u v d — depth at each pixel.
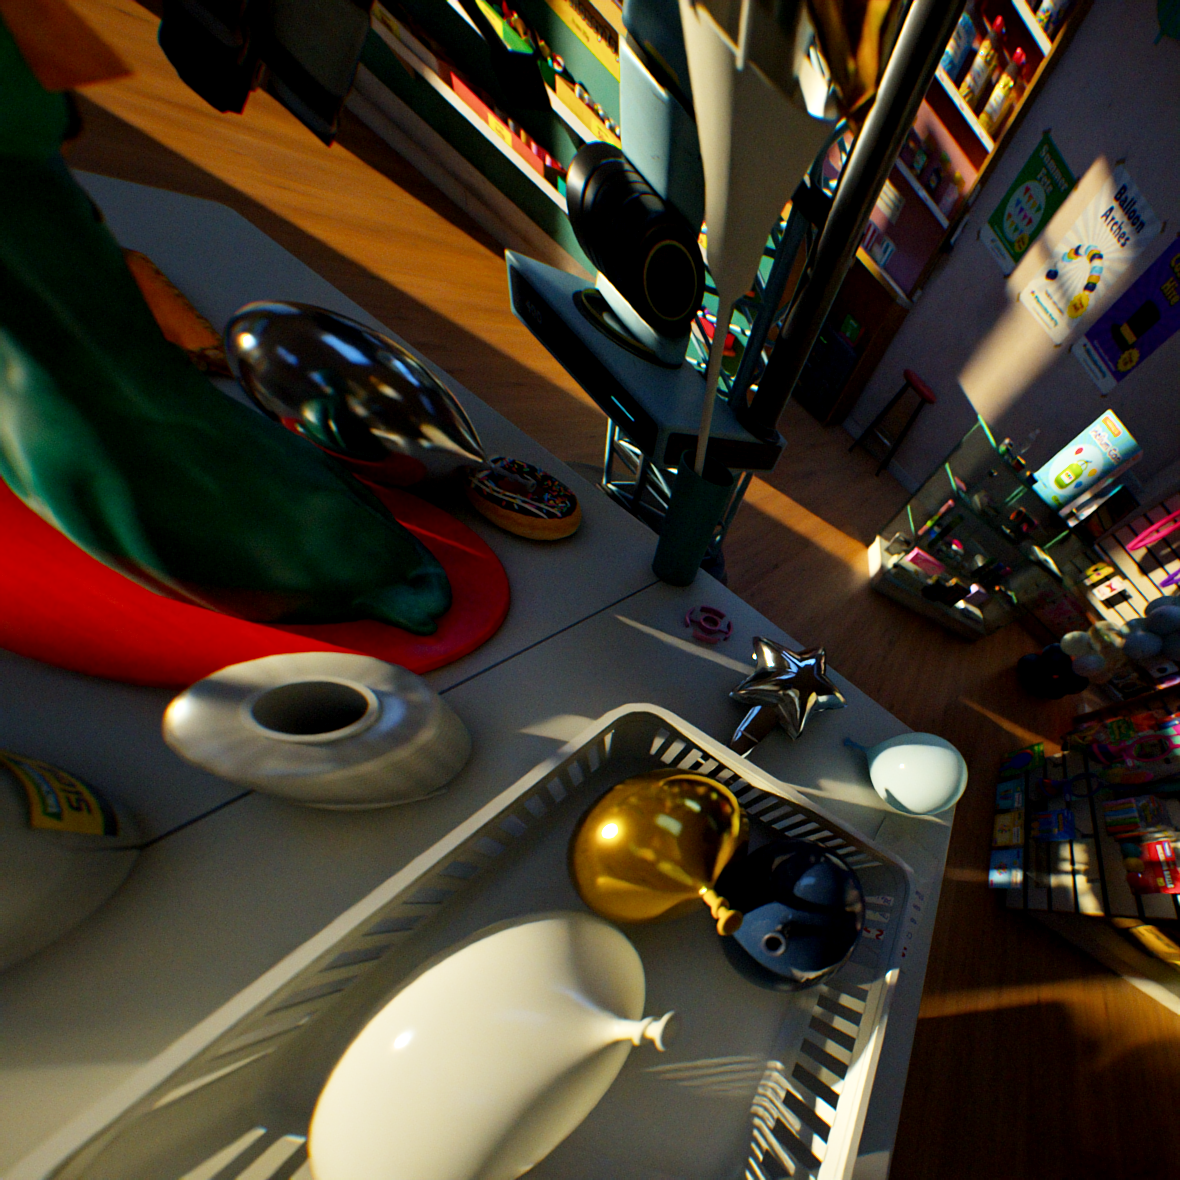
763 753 0.389
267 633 0.218
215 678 0.158
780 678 0.371
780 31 0.129
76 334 0.128
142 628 0.194
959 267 2.315
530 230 1.577
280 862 0.193
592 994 0.159
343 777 0.168
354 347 0.232
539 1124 0.136
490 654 0.290
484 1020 0.139
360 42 0.188
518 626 0.310
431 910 0.197
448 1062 0.130
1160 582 2.704
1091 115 1.824
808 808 0.290
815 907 0.226
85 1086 0.145
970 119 1.860
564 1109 0.142
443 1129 0.123
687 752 0.282
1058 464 1.649
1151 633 2.200
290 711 0.177
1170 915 1.103
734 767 0.277
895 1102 0.307
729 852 0.219
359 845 0.210
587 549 0.381
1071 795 1.604
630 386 0.525
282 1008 0.144
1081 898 1.321
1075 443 1.584
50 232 0.111
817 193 0.455
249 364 0.218
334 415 0.236
